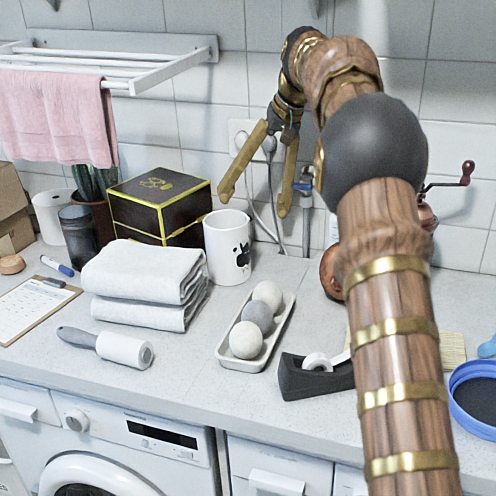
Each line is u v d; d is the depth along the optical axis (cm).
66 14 120.4
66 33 121.6
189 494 113.4
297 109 102.9
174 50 115.7
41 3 120.9
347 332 104.5
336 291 109.8
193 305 110.0
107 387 96.1
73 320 111.8
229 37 111.6
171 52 116.1
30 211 144.7
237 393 93.4
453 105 105.0
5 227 130.1
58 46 124.1
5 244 130.9
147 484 118.4
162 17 113.8
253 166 126.6
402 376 46.7
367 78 60.3
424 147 53.6
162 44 115.8
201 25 112.1
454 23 97.3
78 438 115.3
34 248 137.4
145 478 117.1
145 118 128.7
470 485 80.0
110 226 133.2
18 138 103.0
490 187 111.6
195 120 124.8
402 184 51.8
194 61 106.7
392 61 104.2
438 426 46.0
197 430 98.8
